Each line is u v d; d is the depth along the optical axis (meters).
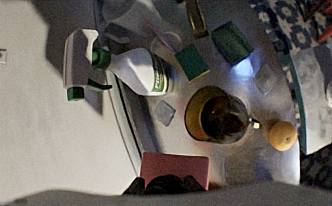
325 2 0.332
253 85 0.283
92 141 0.237
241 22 0.276
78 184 0.175
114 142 0.290
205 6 0.304
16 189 0.079
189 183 0.086
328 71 0.284
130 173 0.298
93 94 0.276
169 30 0.349
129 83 0.236
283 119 0.258
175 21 0.340
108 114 0.301
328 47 0.265
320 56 0.295
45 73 0.176
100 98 0.292
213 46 0.311
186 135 0.356
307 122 0.351
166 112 0.372
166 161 0.138
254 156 0.291
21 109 0.125
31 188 0.101
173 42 0.349
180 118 0.359
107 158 0.255
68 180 0.162
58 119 0.185
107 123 0.290
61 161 0.165
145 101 0.394
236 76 0.297
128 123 0.353
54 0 0.193
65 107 0.204
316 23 0.621
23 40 0.132
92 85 0.149
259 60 0.271
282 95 0.256
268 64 0.263
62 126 0.188
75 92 0.124
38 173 0.122
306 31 0.702
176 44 0.346
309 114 0.346
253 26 0.265
